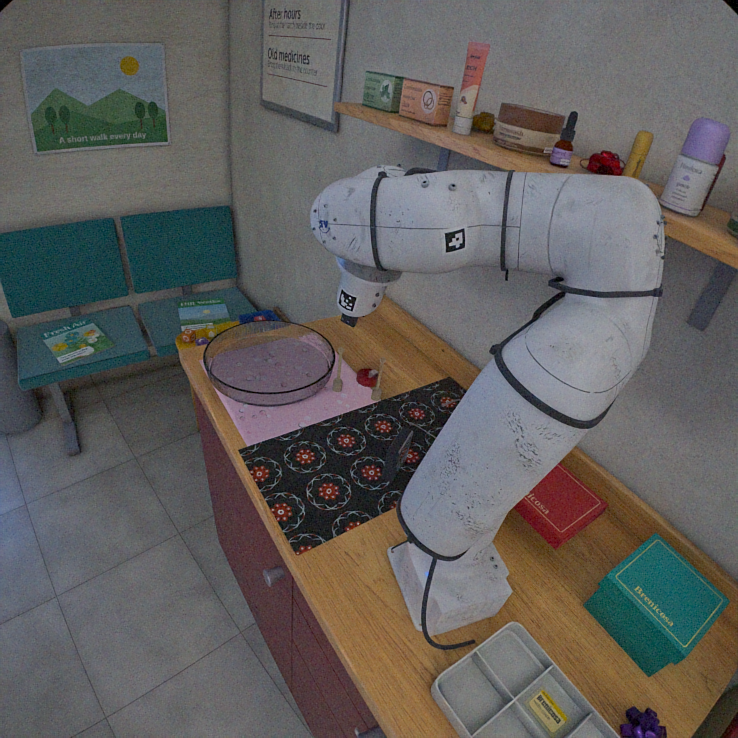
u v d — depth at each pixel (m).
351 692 0.640
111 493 1.696
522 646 0.572
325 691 0.787
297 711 1.203
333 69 1.118
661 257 0.298
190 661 1.269
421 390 0.992
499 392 0.287
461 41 0.784
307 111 1.279
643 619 0.536
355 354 1.074
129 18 1.414
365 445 0.837
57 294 1.759
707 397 0.604
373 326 1.189
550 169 0.518
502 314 0.892
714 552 0.640
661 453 0.685
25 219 1.608
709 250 0.392
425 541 0.404
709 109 0.499
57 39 1.324
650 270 0.296
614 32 0.562
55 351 1.641
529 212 0.320
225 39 1.635
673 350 0.631
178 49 1.569
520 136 0.575
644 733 0.469
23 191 1.550
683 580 0.578
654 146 0.573
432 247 0.343
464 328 0.993
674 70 0.517
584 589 0.651
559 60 0.645
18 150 1.462
